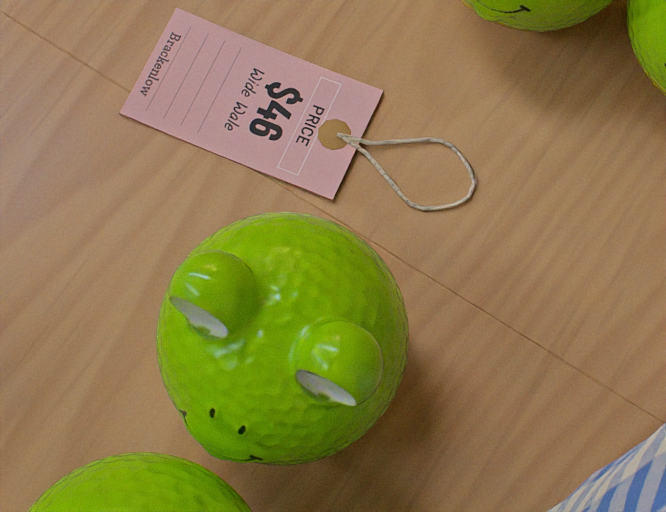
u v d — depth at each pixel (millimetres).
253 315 395
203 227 482
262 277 400
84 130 492
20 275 471
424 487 454
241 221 424
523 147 501
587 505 336
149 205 484
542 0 470
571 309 480
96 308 469
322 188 488
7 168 485
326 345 385
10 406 455
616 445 464
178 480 389
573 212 493
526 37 518
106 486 384
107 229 479
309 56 509
